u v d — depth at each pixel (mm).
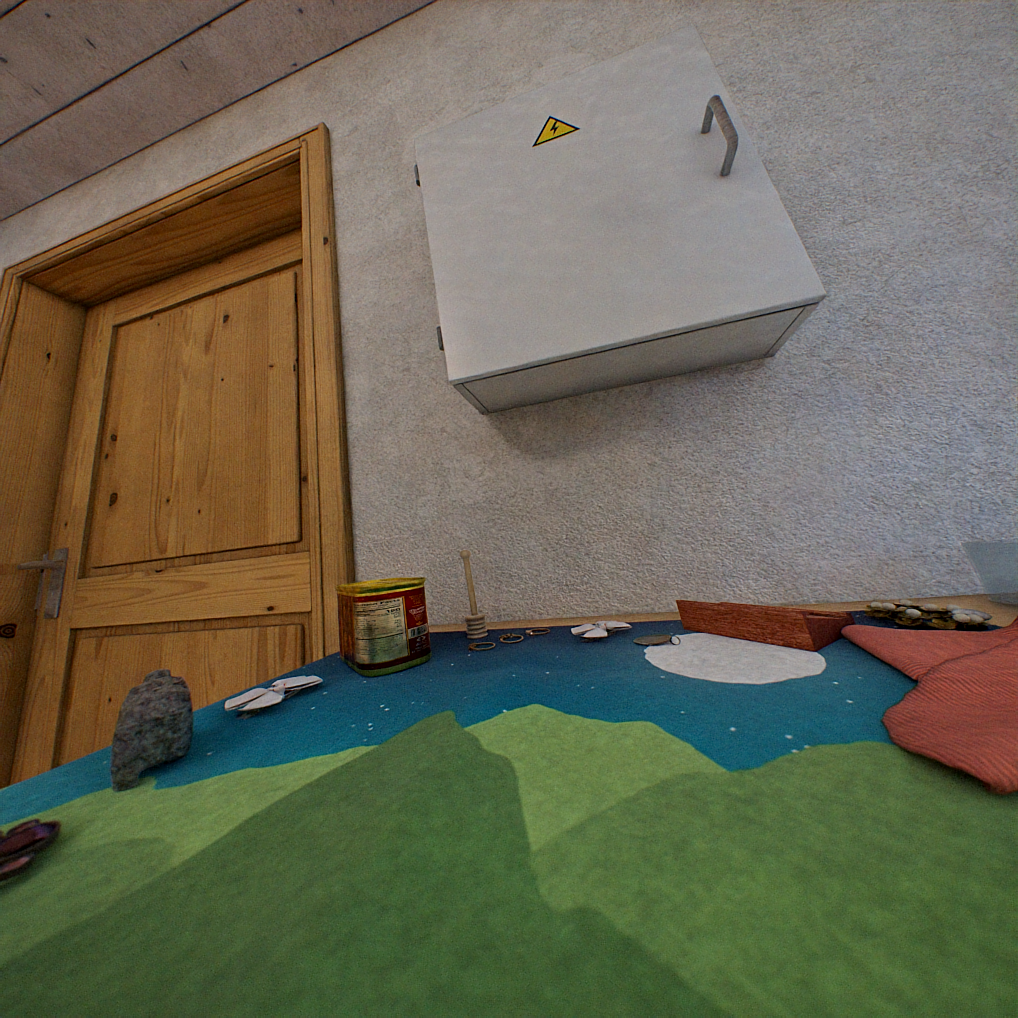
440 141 452
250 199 755
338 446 503
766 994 59
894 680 160
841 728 128
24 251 925
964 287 359
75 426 893
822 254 402
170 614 685
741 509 370
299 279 805
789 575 347
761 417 383
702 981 61
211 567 683
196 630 671
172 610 686
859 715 136
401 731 162
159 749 145
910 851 79
